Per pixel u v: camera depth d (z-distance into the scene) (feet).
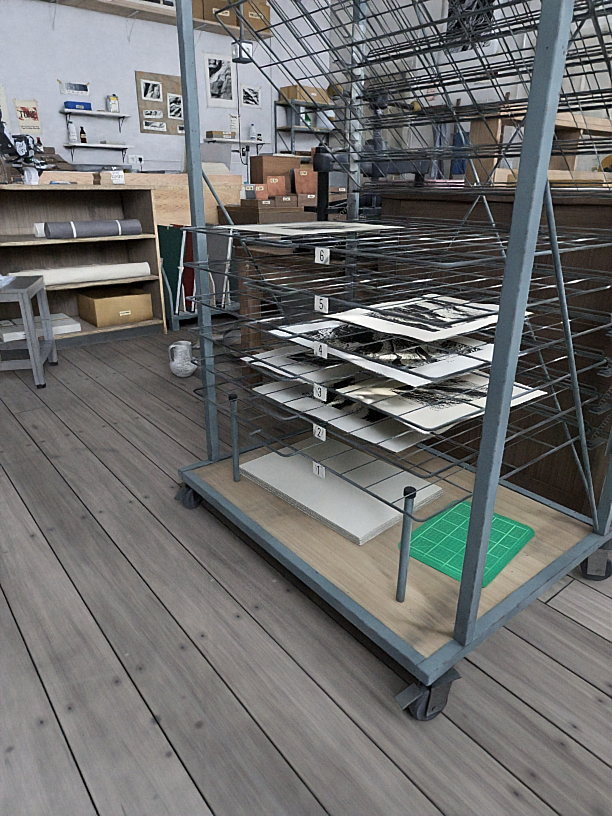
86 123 18.852
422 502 4.695
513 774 3.034
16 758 3.093
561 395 4.707
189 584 4.441
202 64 20.694
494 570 3.936
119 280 10.832
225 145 13.183
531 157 2.284
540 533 4.369
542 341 4.712
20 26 16.923
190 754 3.122
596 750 3.158
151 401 8.139
